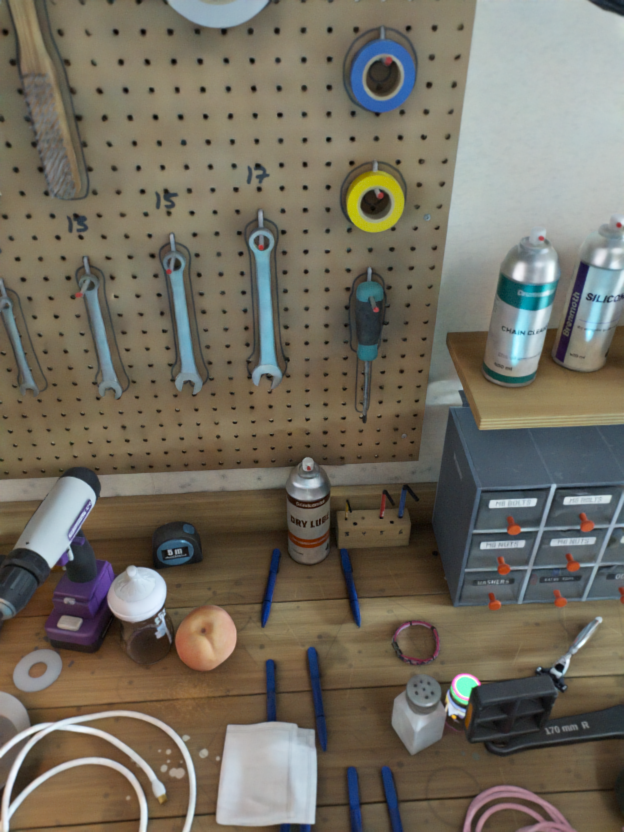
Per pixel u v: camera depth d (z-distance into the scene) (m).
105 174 0.761
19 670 0.937
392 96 0.705
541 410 0.810
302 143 0.753
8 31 0.674
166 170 0.762
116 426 0.977
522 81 0.753
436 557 1.084
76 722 0.885
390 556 1.085
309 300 0.871
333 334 0.905
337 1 0.674
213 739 0.867
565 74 0.752
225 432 0.996
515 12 0.713
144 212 0.816
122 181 0.767
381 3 0.677
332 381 0.951
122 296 0.853
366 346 0.881
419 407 0.989
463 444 0.925
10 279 0.831
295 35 0.689
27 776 0.836
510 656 0.953
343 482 1.108
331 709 0.895
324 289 0.867
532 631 0.983
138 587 0.872
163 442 1.000
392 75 0.717
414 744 0.833
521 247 0.759
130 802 0.812
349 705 0.899
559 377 0.860
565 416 0.805
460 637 0.975
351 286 0.863
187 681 0.925
